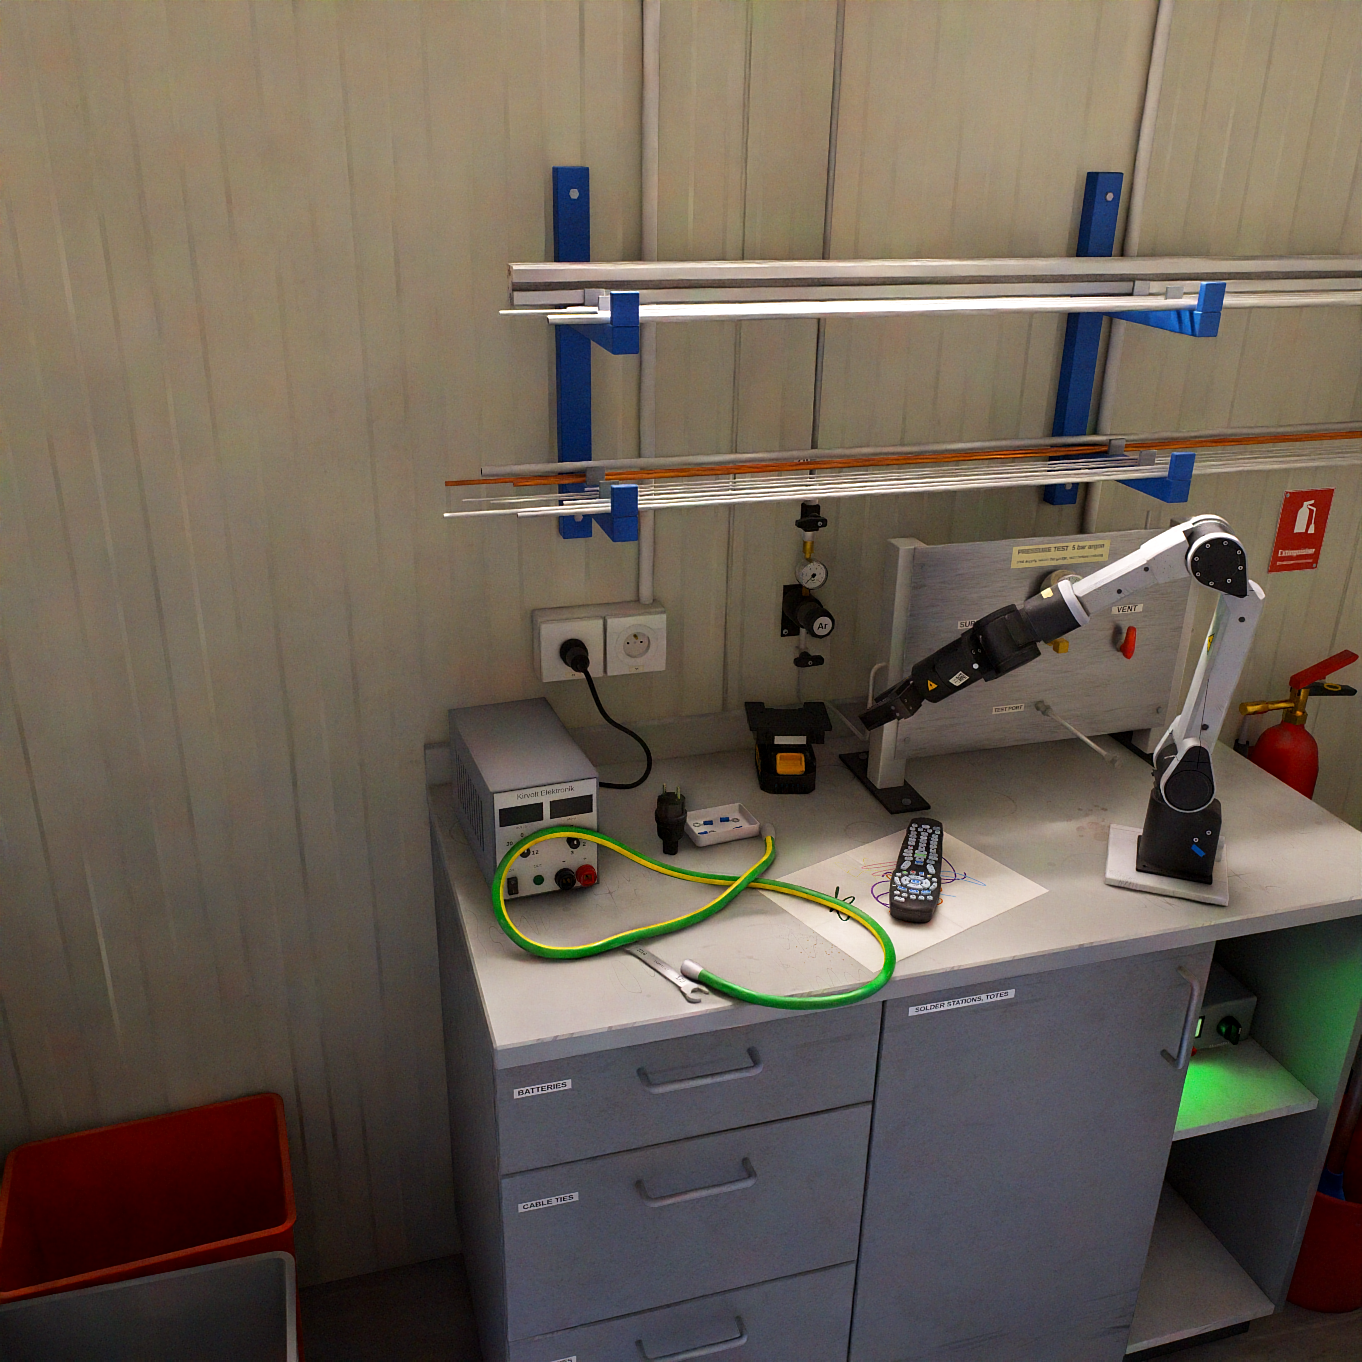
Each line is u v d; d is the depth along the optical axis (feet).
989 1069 5.158
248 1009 6.212
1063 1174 5.540
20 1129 6.107
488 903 5.086
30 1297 5.288
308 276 5.032
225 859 5.877
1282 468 5.679
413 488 5.471
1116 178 5.742
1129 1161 5.635
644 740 6.197
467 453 5.480
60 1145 6.047
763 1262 5.212
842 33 5.134
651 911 5.056
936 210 5.662
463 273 5.194
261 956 6.122
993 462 6.232
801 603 6.028
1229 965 6.587
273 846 5.921
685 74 5.145
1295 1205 6.296
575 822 5.012
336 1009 6.354
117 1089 6.174
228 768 5.714
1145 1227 5.849
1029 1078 5.246
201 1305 5.429
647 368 5.496
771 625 6.226
